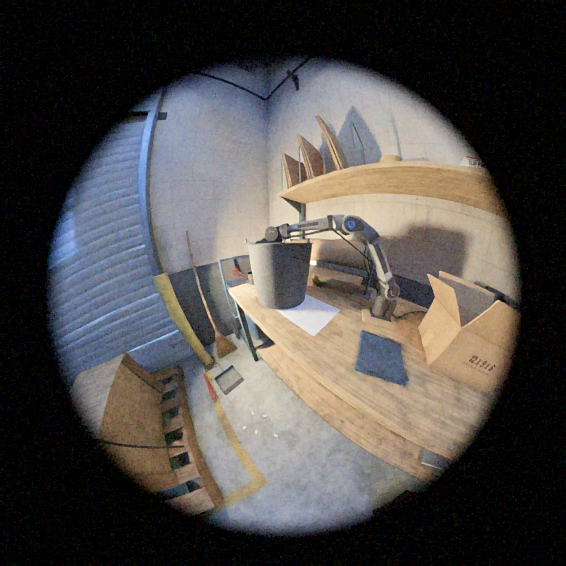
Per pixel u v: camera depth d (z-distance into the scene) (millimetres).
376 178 267
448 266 223
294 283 405
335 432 425
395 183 239
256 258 372
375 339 263
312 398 571
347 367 216
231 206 882
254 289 653
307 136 435
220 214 848
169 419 321
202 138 332
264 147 720
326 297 546
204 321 1093
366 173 261
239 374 901
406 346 219
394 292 283
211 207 762
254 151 695
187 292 883
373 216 481
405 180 188
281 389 791
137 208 298
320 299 529
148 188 297
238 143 550
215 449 289
